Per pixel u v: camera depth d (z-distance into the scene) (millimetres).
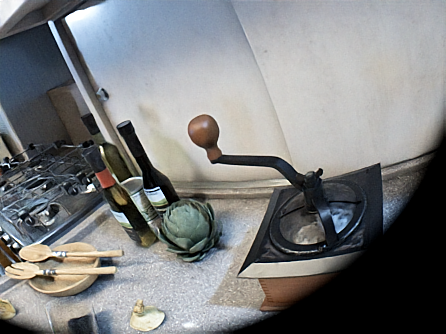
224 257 378
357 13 339
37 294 394
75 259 499
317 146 418
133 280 397
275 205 307
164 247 477
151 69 654
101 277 429
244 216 471
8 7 561
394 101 313
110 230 612
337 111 385
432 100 262
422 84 275
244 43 497
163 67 630
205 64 561
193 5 545
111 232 602
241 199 533
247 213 475
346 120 376
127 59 693
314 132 419
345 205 213
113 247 533
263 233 268
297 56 418
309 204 234
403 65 298
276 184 494
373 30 326
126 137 559
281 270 194
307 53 406
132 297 346
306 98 420
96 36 741
